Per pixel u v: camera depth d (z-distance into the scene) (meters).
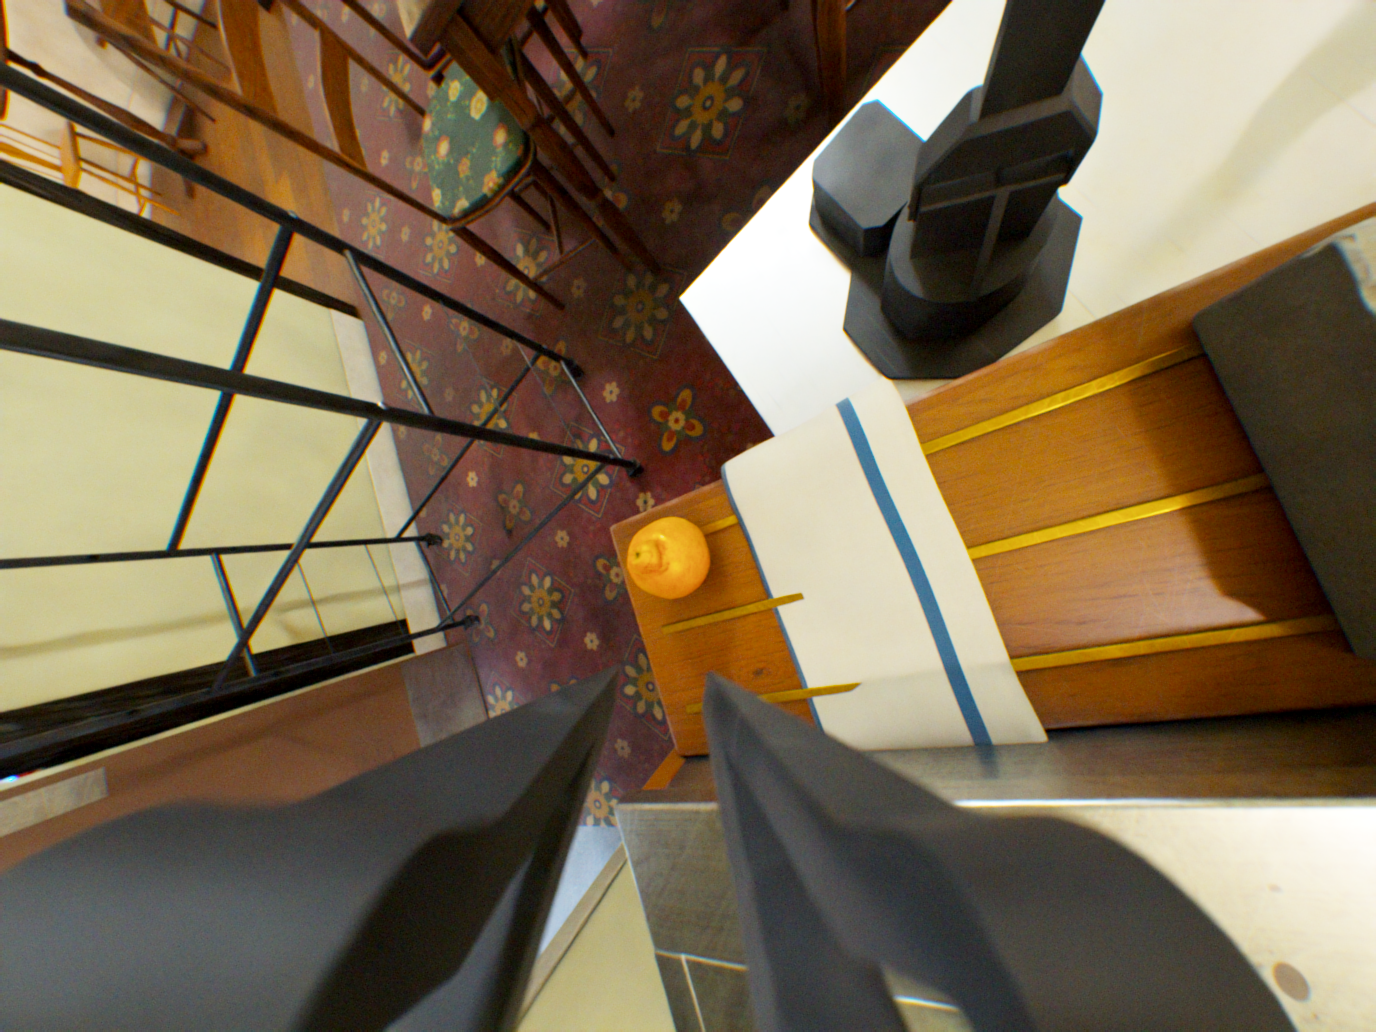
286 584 1.442
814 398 0.447
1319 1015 0.146
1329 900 0.143
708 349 1.187
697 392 1.212
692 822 0.263
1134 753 0.203
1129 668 0.218
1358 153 0.276
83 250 1.265
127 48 0.600
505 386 1.583
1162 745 0.202
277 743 1.171
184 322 1.422
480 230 1.590
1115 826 0.168
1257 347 0.174
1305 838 0.145
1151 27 0.315
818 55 0.889
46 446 1.093
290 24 2.145
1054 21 0.175
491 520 1.672
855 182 0.368
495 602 1.695
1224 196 0.304
